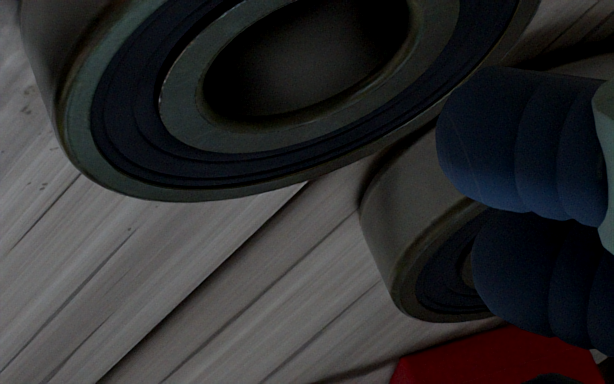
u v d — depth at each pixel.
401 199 0.293
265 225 0.312
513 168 0.124
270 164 0.240
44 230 0.274
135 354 0.342
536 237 0.136
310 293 0.344
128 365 0.345
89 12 0.194
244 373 0.372
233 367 0.366
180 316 0.332
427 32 0.222
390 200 0.295
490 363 0.403
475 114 0.125
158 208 0.283
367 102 0.233
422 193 0.288
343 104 0.232
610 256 0.132
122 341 0.328
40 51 0.206
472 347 0.405
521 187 0.124
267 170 0.242
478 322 0.402
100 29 0.193
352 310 0.362
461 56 0.233
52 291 0.296
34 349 0.316
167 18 0.196
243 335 0.351
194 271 0.312
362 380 0.408
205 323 0.337
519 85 0.125
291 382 0.389
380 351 0.394
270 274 0.328
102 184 0.225
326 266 0.335
